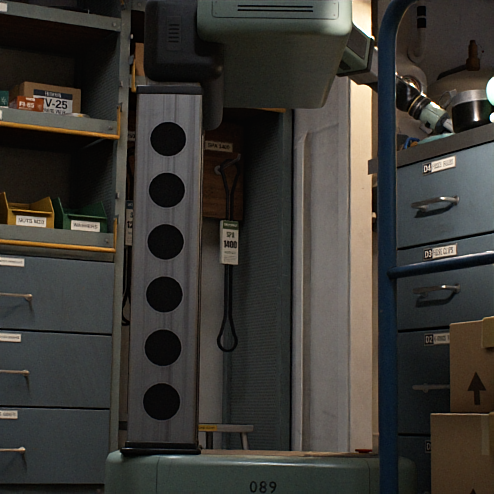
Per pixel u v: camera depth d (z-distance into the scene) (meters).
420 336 2.809
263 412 4.432
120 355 4.094
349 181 4.159
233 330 4.475
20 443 3.897
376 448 4.401
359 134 4.191
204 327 4.697
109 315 4.079
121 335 4.558
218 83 2.511
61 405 3.969
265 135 4.610
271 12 2.397
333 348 4.142
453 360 1.769
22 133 4.278
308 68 2.627
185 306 2.391
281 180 4.445
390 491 1.737
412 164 2.898
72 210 4.366
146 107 2.458
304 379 4.240
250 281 4.605
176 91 2.461
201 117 2.458
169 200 2.426
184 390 2.364
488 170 2.657
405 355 2.851
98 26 4.234
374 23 5.181
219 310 4.733
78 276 4.055
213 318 4.718
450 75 4.945
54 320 4.000
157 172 2.436
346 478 2.304
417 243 2.852
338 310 4.123
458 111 2.790
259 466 2.311
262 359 4.474
